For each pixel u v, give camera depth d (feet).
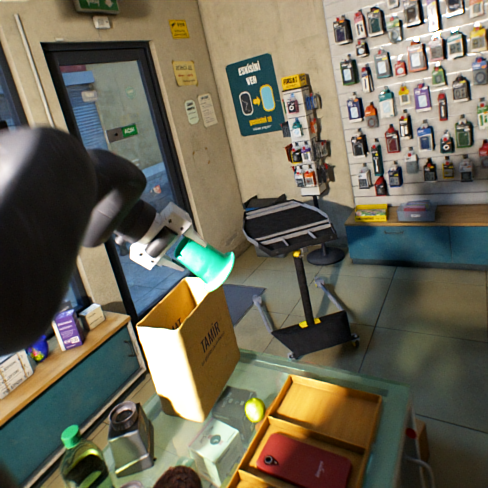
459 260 9.020
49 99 7.600
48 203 0.815
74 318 6.837
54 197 0.843
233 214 12.822
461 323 7.508
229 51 11.795
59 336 6.778
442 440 5.382
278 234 7.648
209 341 2.845
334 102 10.625
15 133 0.966
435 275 9.274
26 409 5.915
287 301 9.632
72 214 0.895
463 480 4.855
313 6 10.117
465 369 6.443
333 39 10.056
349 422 2.421
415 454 2.695
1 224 0.685
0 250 0.654
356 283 9.716
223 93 12.373
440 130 9.452
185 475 2.268
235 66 11.846
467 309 7.858
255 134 12.232
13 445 5.737
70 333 6.805
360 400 2.561
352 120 10.143
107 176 1.551
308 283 10.243
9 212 0.713
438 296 8.472
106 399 7.117
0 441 5.594
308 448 2.279
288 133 10.614
